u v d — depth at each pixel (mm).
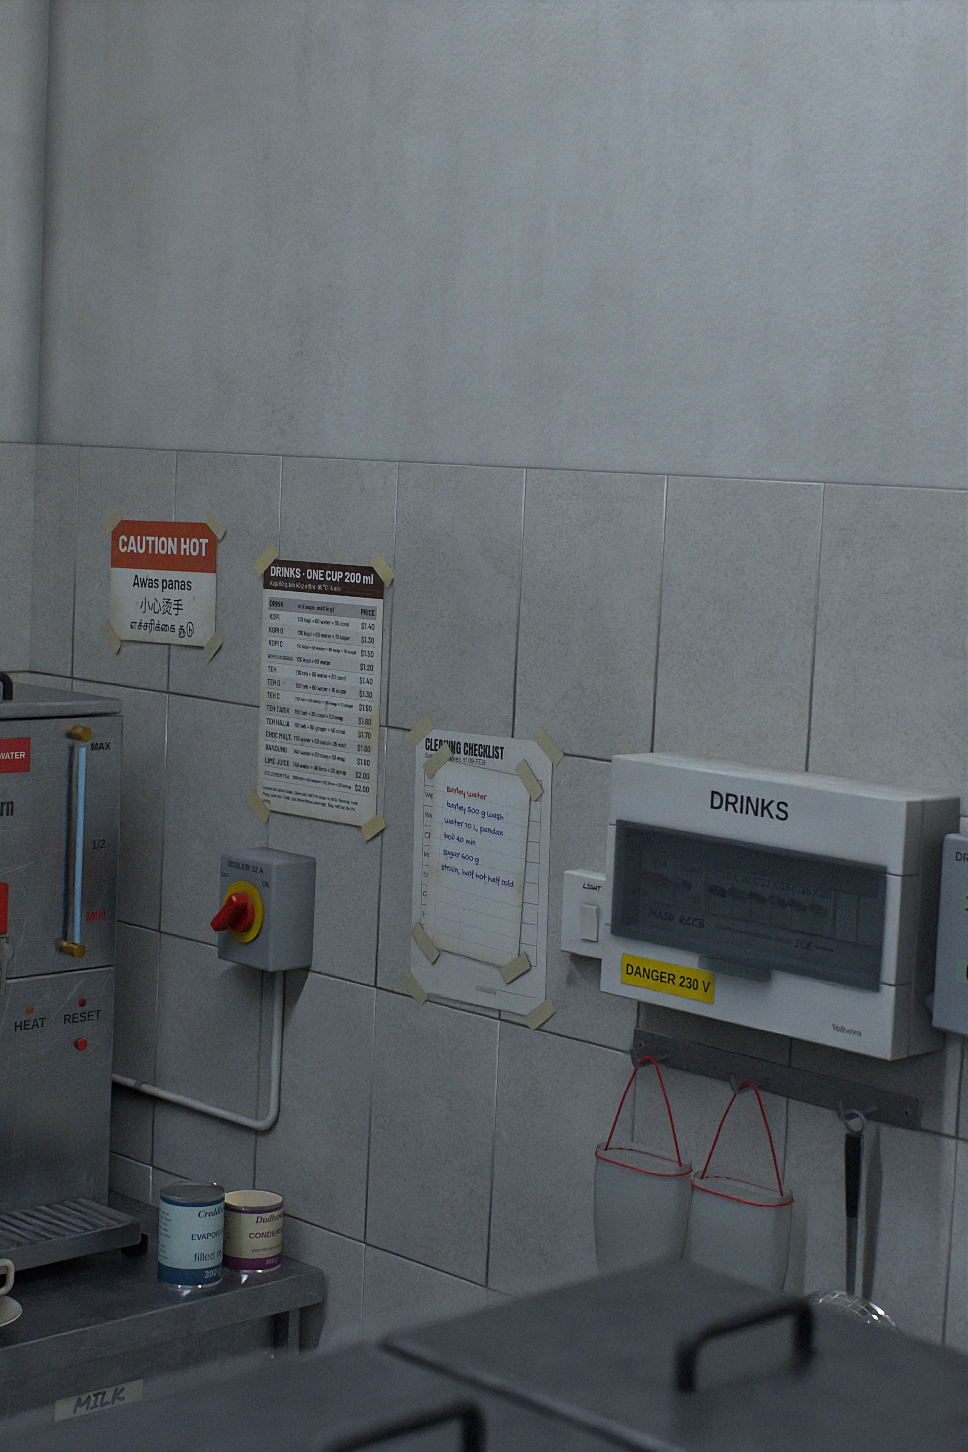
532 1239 2839
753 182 2575
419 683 2932
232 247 3141
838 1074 2536
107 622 3332
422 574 2922
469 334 2862
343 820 3028
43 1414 2868
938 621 2434
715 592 2623
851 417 2501
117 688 3328
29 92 3376
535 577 2799
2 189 3362
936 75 2418
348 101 2986
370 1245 3029
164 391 3245
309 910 3068
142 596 3279
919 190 2436
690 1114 2672
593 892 2723
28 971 3052
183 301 3211
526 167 2792
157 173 3238
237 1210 3025
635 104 2680
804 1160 2569
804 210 2532
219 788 3190
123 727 3322
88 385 3355
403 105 2922
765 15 2556
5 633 3430
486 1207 2888
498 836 2849
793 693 2558
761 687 2586
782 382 2559
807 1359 1148
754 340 2581
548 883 2800
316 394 3044
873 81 2468
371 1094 3018
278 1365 1110
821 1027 2442
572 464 2761
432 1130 2945
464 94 2854
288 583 3081
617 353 2710
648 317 2678
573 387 2756
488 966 2869
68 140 3365
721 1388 1107
